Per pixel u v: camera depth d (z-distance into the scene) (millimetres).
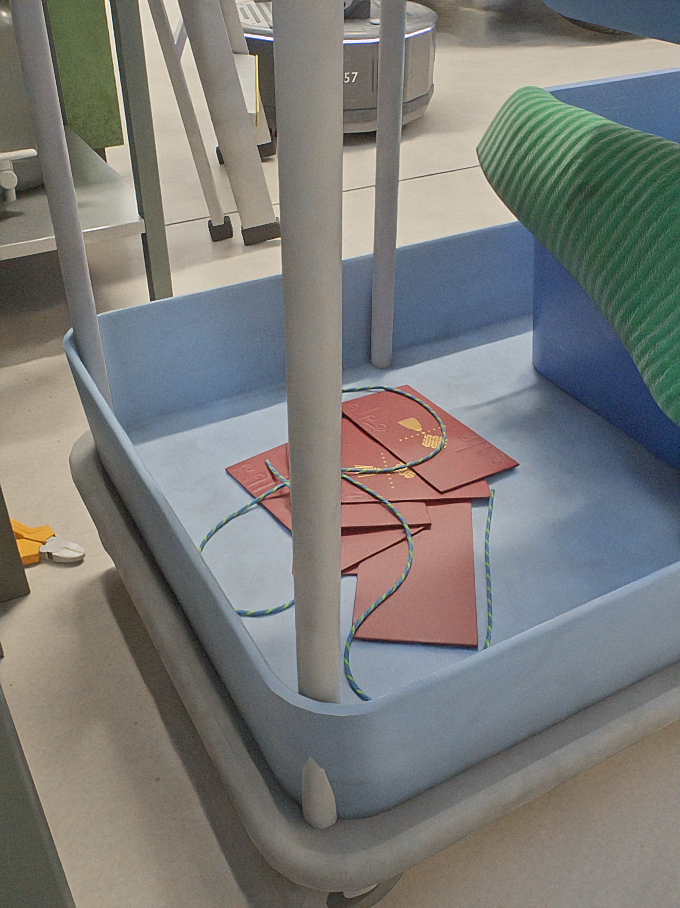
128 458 618
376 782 495
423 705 464
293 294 319
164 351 830
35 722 755
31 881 227
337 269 316
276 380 905
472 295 982
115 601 871
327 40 268
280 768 518
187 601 613
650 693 595
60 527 961
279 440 830
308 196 295
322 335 326
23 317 1358
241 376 883
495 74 2623
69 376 1217
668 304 655
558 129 736
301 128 282
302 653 433
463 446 811
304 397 342
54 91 642
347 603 660
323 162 289
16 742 201
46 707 768
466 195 1795
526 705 532
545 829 677
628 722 578
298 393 343
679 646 602
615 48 2916
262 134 1930
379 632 628
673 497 763
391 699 447
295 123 282
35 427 1116
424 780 525
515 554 704
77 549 916
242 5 2144
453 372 932
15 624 846
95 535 950
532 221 771
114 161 1963
